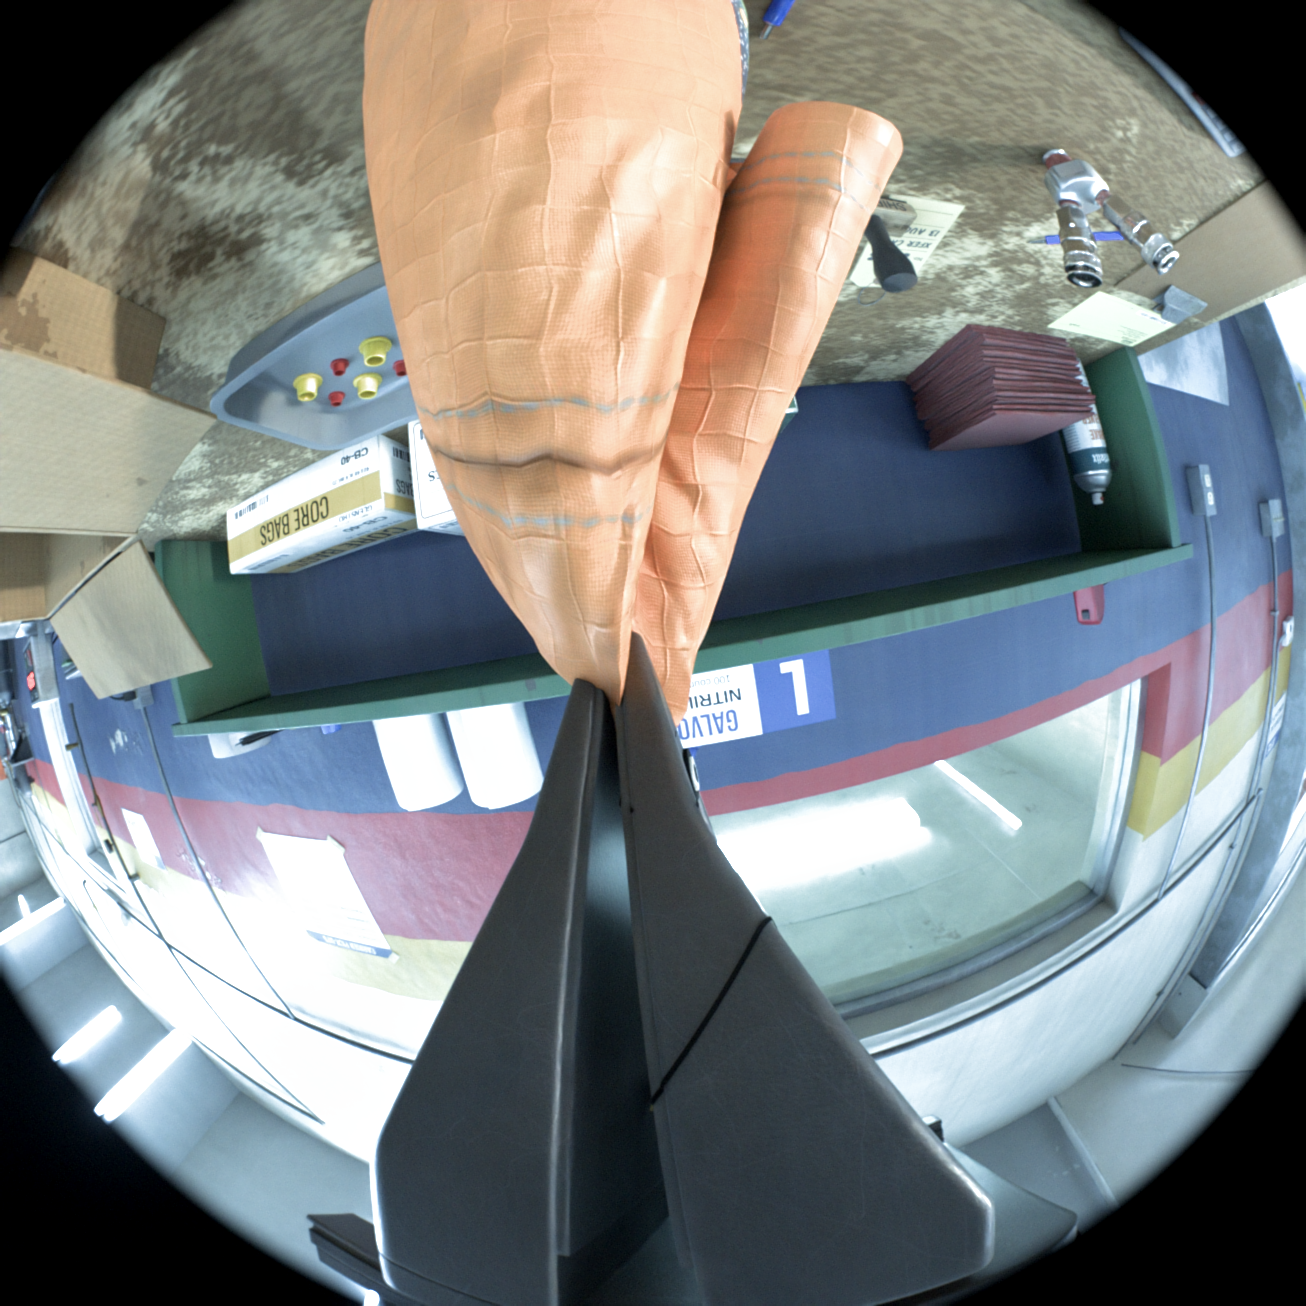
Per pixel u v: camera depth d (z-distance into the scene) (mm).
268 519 429
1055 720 1839
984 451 538
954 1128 691
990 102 76
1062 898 760
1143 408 322
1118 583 537
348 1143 956
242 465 345
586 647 51
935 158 135
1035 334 341
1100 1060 657
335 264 165
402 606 598
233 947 732
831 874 1854
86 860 894
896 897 1551
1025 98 60
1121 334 284
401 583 595
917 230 210
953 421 452
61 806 883
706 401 60
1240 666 514
